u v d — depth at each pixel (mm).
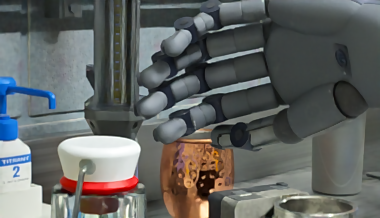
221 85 588
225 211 919
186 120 584
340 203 927
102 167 314
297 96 566
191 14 1217
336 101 539
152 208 1133
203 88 589
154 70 556
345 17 520
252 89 588
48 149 1038
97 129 701
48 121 1069
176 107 1217
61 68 1070
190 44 560
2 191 862
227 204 916
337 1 523
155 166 1164
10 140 872
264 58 580
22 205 873
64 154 317
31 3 1029
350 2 520
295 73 563
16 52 1022
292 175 1338
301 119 552
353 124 1202
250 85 1321
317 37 540
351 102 533
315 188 1231
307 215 867
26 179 880
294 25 543
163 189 1069
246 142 583
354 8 518
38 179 1032
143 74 555
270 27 568
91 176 315
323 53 544
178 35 549
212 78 585
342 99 535
